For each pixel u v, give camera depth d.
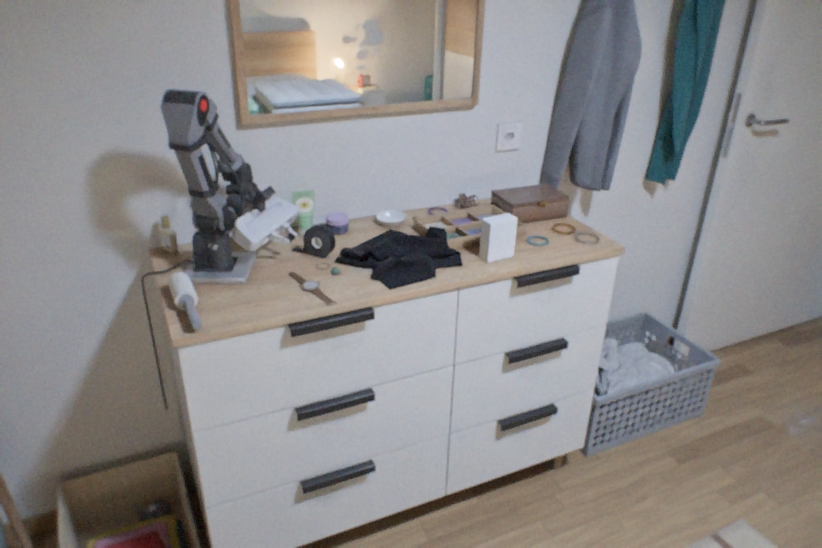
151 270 1.731
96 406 1.830
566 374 1.927
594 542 1.932
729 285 2.711
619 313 2.652
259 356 1.438
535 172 2.152
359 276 1.590
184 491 1.808
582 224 1.926
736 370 2.749
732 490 2.131
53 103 1.467
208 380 1.408
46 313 1.660
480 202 2.070
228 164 1.414
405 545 1.906
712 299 2.701
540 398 1.922
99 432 1.868
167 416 1.943
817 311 3.121
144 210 1.657
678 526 1.992
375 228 1.860
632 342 2.631
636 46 1.908
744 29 2.283
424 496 1.885
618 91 1.929
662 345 2.599
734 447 2.318
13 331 1.643
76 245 1.621
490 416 1.860
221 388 1.431
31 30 1.390
